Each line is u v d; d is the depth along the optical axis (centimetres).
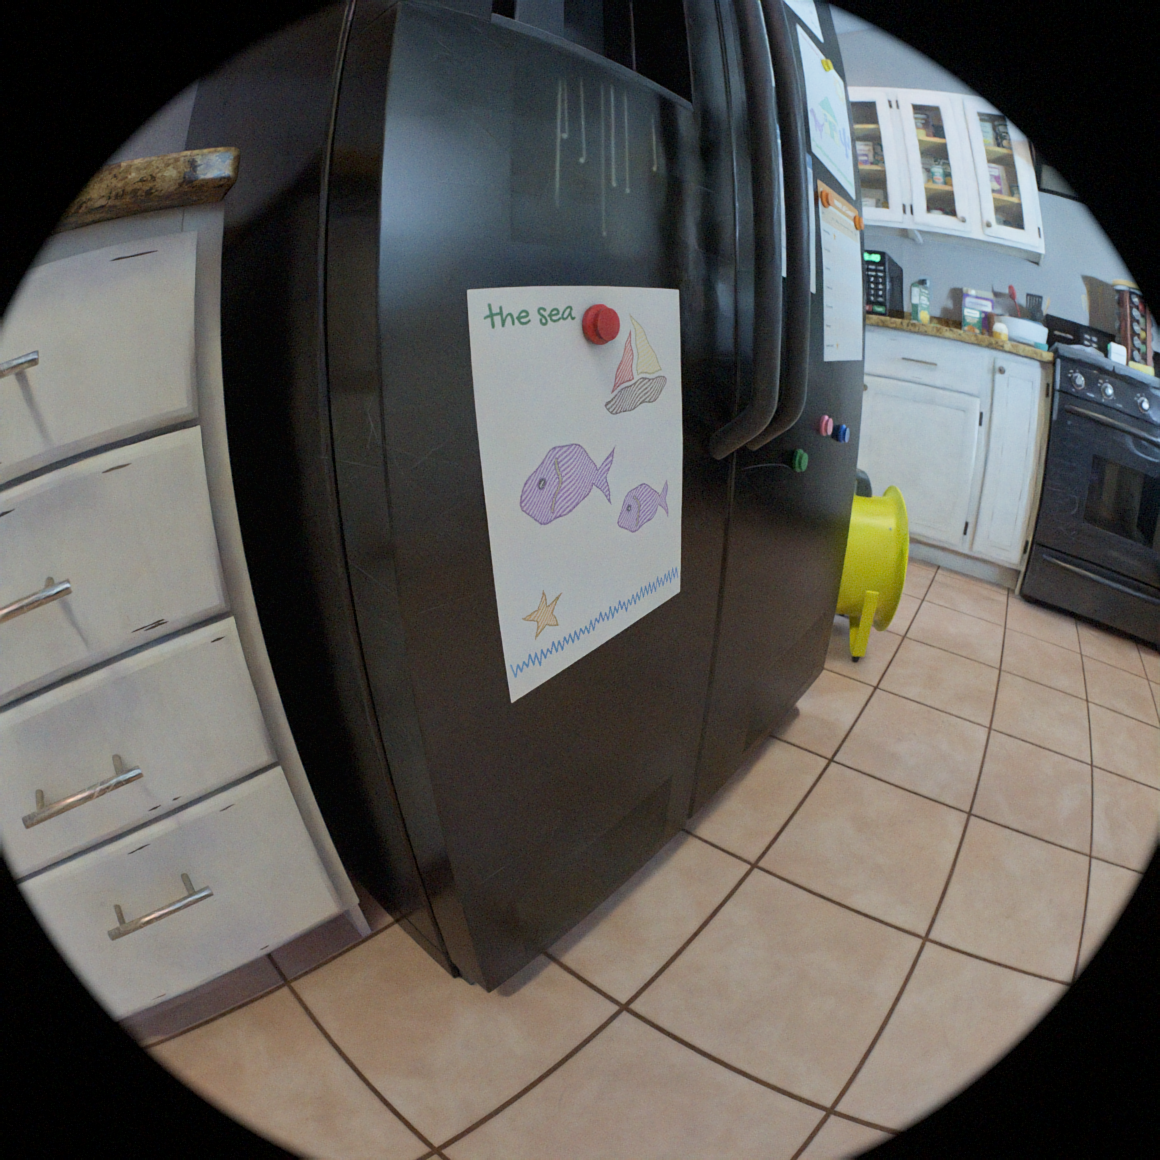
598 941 68.3
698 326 46.6
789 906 71.3
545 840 50.5
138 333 28.7
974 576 185.0
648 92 33.1
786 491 70.5
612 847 61.5
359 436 30.1
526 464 36.5
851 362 81.4
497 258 29.8
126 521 32.5
